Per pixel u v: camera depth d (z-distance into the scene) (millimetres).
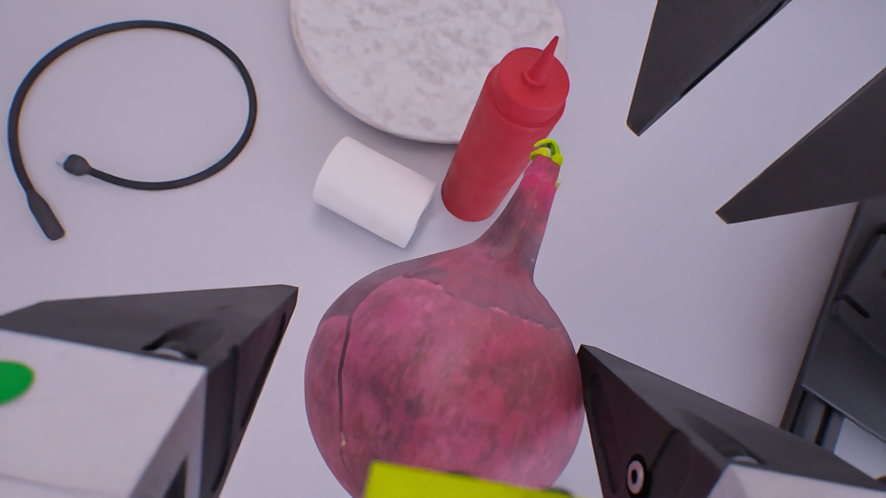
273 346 124
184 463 73
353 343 127
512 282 140
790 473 85
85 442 59
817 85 616
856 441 486
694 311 497
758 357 495
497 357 121
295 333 428
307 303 437
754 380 487
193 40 492
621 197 522
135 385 67
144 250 427
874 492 81
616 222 512
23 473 54
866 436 489
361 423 121
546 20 556
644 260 505
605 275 493
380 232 433
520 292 139
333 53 503
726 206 126
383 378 120
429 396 116
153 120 462
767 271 525
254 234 447
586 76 560
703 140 562
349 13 521
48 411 61
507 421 118
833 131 111
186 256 431
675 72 125
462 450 116
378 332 125
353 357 126
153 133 458
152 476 60
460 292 131
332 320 137
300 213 459
